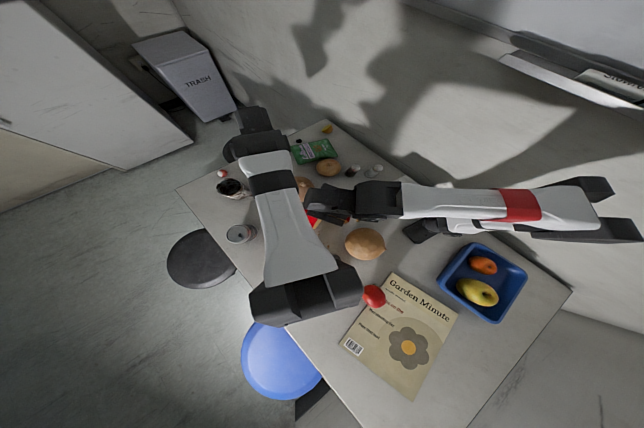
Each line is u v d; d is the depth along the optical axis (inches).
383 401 16.73
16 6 23.16
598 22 8.85
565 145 13.12
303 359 25.78
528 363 22.23
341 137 30.14
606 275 17.64
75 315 41.37
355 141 29.83
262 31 28.49
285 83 34.79
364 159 28.32
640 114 8.60
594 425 16.23
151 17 45.88
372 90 21.66
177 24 49.70
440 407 16.62
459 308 19.98
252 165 8.43
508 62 10.43
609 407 16.61
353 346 18.27
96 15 40.96
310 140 29.76
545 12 9.67
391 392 16.99
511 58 10.24
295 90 34.03
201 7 36.96
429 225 22.45
